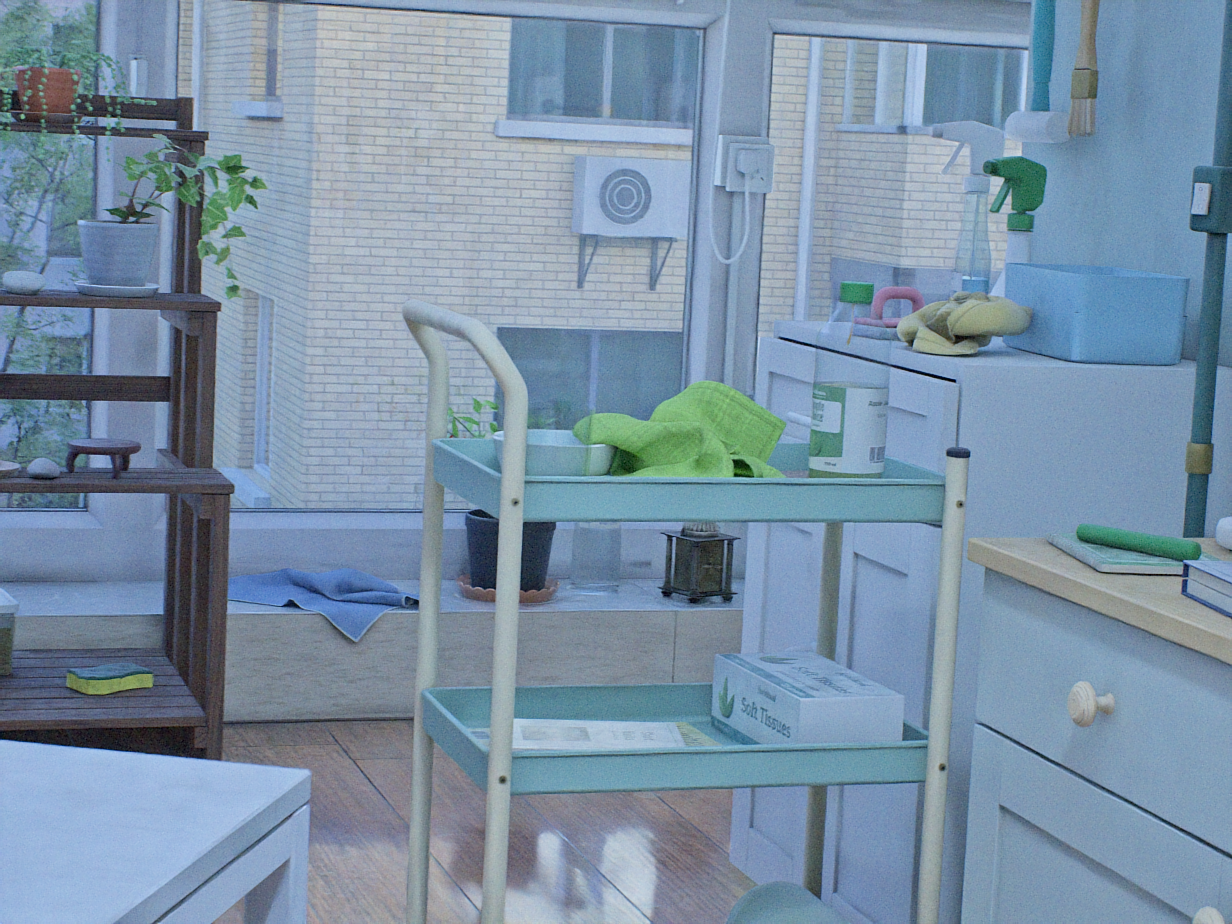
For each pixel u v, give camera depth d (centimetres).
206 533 377.2
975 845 237.9
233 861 122.1
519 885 335.8
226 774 130.9
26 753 133.2
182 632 394.6
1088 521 275.0
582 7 448.4
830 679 254.0
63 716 360.3
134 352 432.9
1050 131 311.6
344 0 437.6
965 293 284.9
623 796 383.4
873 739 247.7
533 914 323.8
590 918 323.3
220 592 362.4
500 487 231.0
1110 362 277.3
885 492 241.5
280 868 130.9
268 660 417.6
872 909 286.1
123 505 435.7
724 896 335.6
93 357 433.7
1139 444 275.6
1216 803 198.1
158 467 402.2
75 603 415.9
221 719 364.8
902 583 279.2
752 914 265.5
